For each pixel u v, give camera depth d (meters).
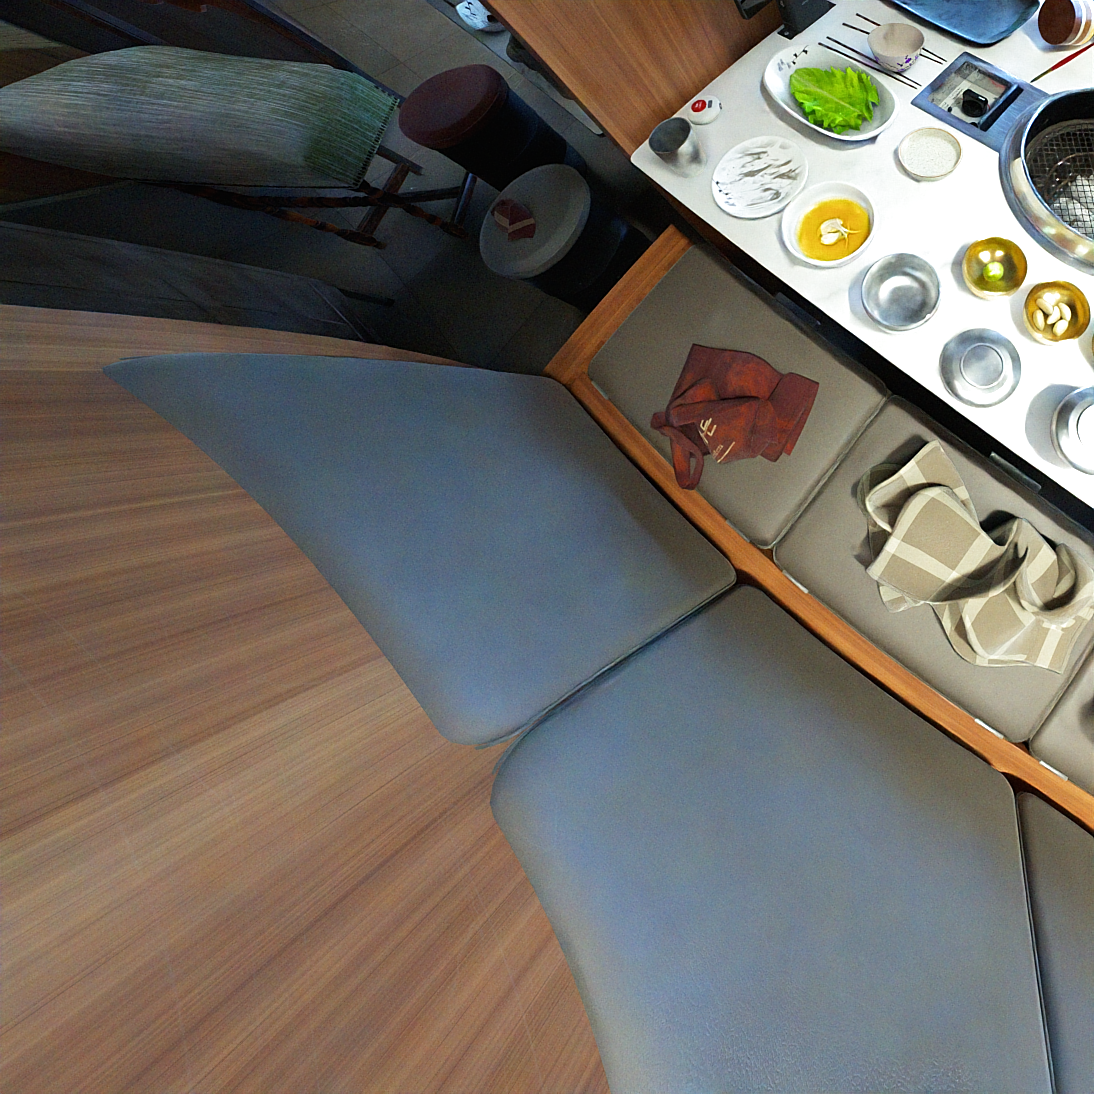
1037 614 0.580
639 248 1.210
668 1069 0.229
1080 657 0.673
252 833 0.223
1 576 0.261
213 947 0.207
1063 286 0.558
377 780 0.244
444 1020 0.213
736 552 0.733
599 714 0.323
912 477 0.697
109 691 0.240
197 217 1.439
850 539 0.733
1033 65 0.717
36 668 0.241
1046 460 0.511
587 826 0.263
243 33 1.432
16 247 0.894
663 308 0.862
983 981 0.328
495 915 0.232
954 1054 0.292
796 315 0.876
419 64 1.748
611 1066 0.225
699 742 0.360
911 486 0.704
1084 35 0.683
